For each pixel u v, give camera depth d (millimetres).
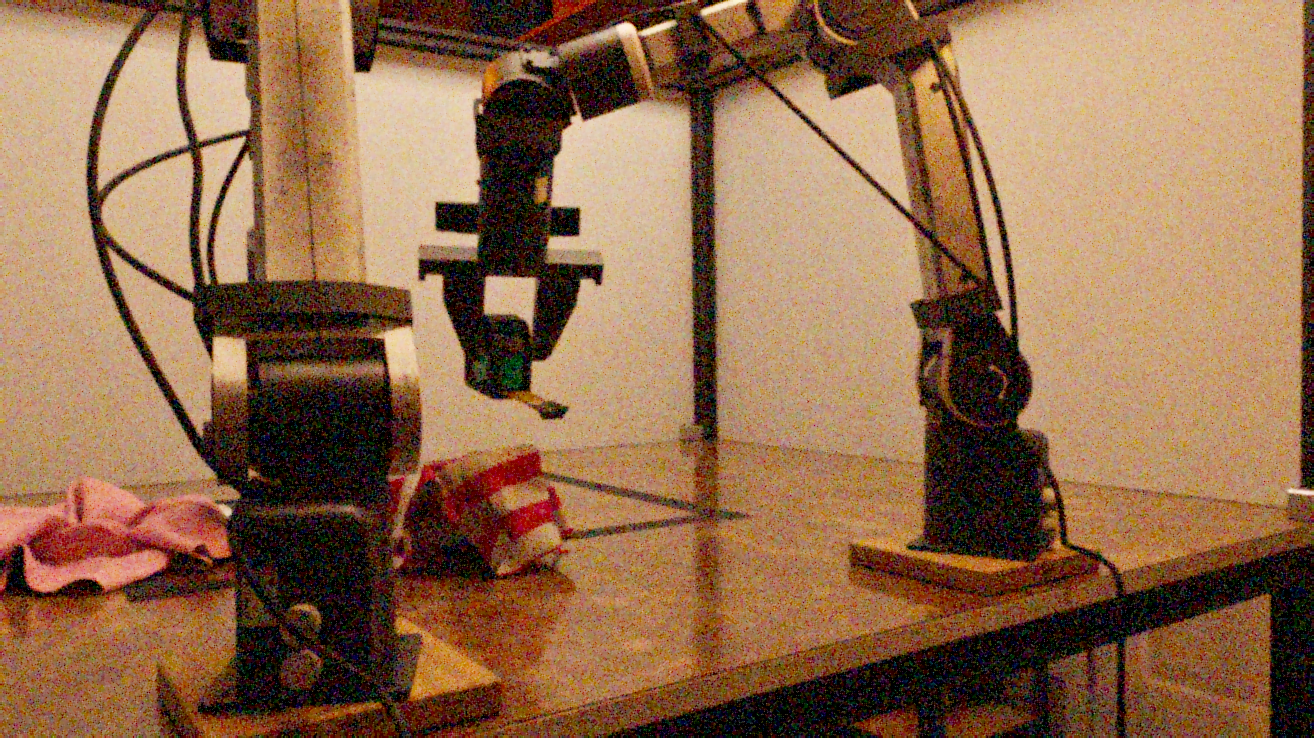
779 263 1602
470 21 4774
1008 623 665
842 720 595
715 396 1742
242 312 468
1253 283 1013
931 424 777
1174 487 1086
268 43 520
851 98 1462
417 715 449
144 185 1267
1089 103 1155
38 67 1201
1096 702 2251
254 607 434
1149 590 777
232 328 470
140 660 562
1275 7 989
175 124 1286
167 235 1283
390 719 443
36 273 1204
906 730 2282
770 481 1230
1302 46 970
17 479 1197
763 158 1627
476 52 1483
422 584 730
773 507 1040
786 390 1597
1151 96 1094
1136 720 2176
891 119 1401
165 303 1283
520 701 490
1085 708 2261
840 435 1501
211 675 481
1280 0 985
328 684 440
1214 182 1042
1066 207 1182
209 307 466
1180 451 1079
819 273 1528
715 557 806
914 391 1381
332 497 458
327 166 510
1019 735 2288
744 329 1679
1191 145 1060
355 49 622
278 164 501
